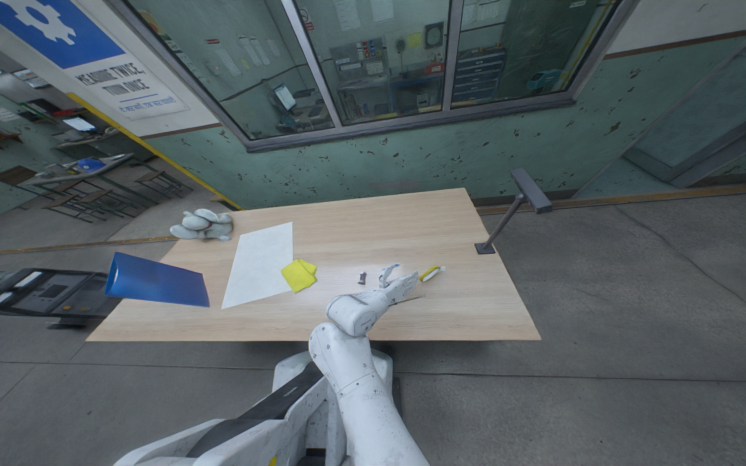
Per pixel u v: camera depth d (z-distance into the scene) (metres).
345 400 0.288
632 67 0.892
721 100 1.387
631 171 1.885
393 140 1.230
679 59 0.866
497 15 2.685
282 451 0.427
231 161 1.377
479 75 2.912
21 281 1.036
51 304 1.046
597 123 1.133
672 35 0.796
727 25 0.770
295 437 0.688
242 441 0.357
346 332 0.383
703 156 1.478
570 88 0.994
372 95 3.592
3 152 3.514
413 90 3.520
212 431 0.421
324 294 0.693
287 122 1.398
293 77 3.081
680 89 0.974
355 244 0.832
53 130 4.054
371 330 0.587
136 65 0.878
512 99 1.050
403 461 0.231
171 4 1.425
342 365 0.322
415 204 0.949
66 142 4.113
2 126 3.535
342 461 0.666
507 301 0.583
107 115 1.083
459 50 3.020
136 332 0.706
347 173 1.485
